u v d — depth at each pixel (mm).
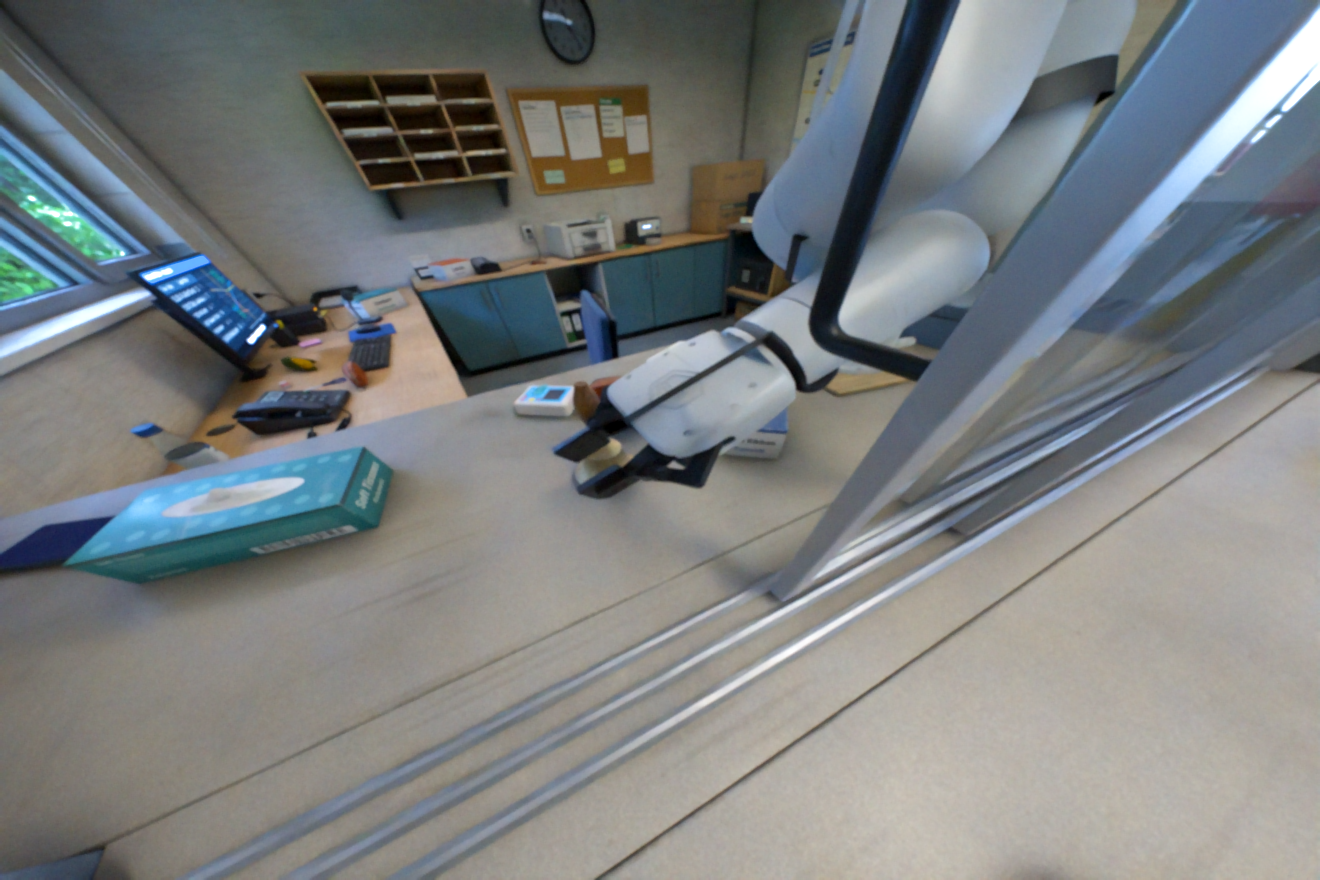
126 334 973
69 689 277
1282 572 271
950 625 260
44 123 1196
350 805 207
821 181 168
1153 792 187
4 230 993
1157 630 247
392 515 400
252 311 1267
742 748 215
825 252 222
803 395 530
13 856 204
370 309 1800
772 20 2115
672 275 2757
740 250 2859
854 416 477
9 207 991
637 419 238
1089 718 213
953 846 178
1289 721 205
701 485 228
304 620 306
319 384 1188
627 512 374
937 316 619
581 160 2314
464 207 2242
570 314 2688
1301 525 300
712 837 188
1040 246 70
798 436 452
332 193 1956
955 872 172
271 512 340
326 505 341
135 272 847
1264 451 368
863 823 187
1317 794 182
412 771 217
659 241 2572
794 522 346
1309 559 277
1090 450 212
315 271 2158
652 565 321
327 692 259
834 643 257
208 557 349
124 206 1383
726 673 248
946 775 199
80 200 1281
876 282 199
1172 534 303
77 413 748
